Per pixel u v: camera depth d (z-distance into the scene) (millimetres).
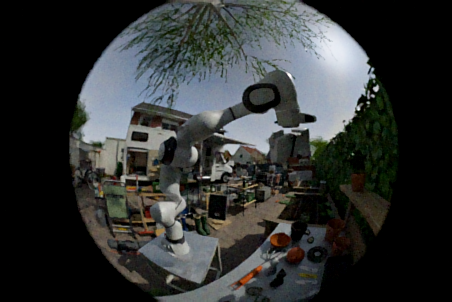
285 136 260
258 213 2239
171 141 330
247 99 248
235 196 3768
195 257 337
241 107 373
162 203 365
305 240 318
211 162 5575
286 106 232
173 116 6794
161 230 974
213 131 355
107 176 2506
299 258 184
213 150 5925
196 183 2806
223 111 379
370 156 192
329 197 824
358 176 177
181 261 271
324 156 2070
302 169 6619
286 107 232
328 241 210
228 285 125
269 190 3346
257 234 1369
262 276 162
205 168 5301
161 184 381
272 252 306
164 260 226
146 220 1049
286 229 488
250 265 239
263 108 248
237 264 698
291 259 200
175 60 1719
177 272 177
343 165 736
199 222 1403
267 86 213
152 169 3208
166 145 314
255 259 275
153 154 3342
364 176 147
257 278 155
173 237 349
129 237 517
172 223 359
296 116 228
